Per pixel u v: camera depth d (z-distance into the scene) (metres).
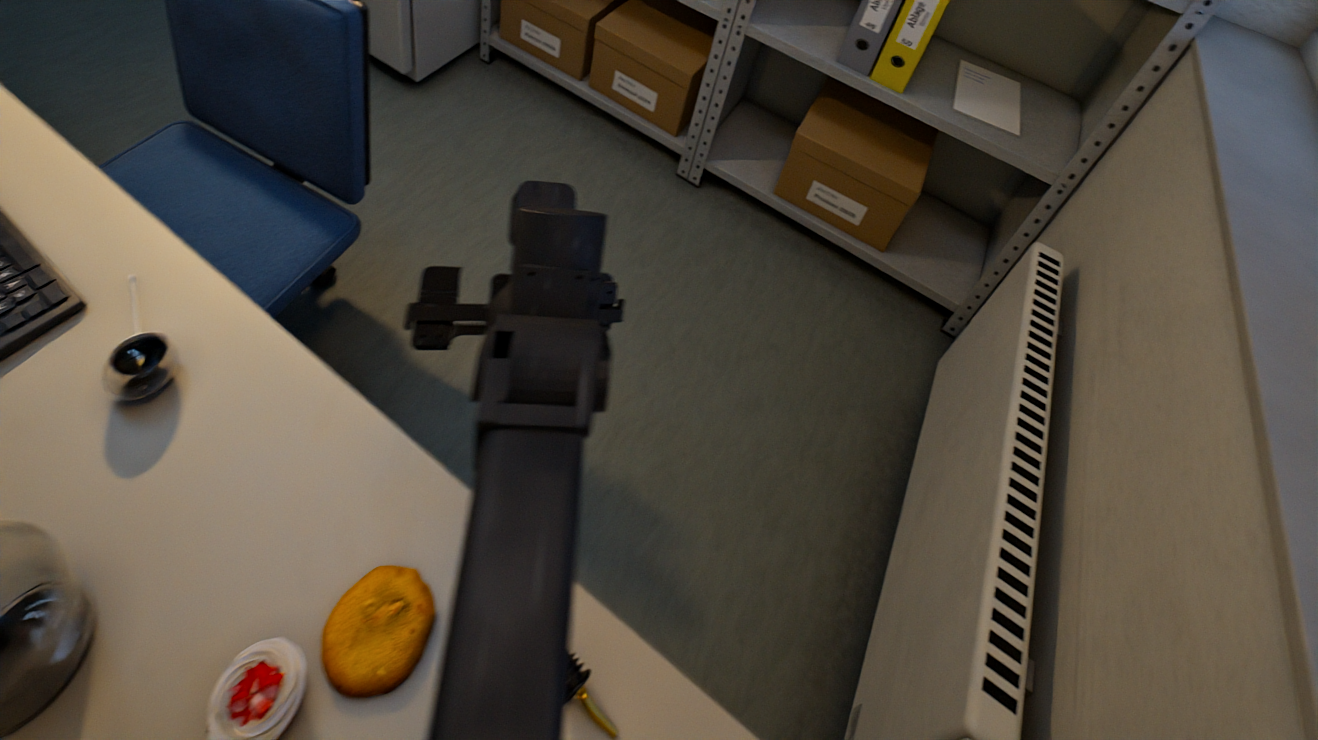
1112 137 1.335
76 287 0.778
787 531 1.352
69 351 0.725
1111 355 0.950
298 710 0.550
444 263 1.674
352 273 1.611
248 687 0.522
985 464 0.946
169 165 1.229
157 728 0.529
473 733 0.255
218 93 1.227
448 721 0.257
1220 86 1.068
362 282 1.598
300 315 1.512
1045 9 1.618
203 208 1.176
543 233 0.446
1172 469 0.712
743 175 1.928
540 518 0.314
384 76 2.143
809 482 1.431
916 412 1.593
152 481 0.650
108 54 2.008
